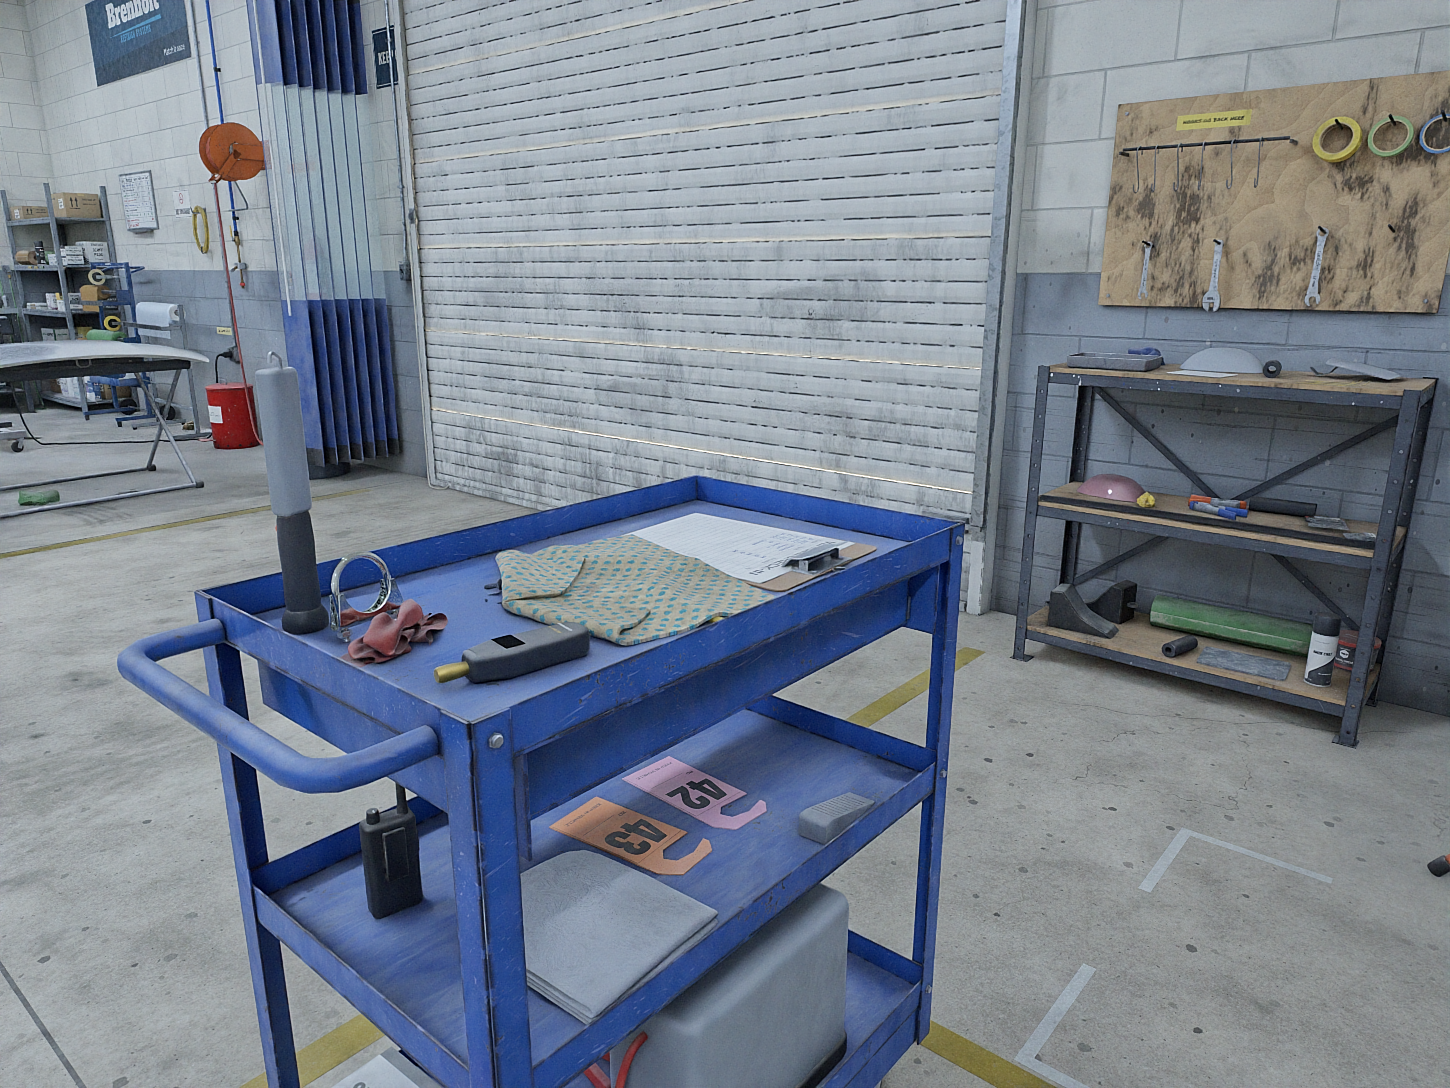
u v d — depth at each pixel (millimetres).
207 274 7355
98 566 4211
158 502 5361
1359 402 2460
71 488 5701
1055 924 1914
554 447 5016
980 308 3401
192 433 7321
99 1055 1596
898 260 3572
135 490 5650
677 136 4126
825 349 3848
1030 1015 1681
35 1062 1581
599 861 1132
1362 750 2605
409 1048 884
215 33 6551
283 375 929
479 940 754
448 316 5413
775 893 1068
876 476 3808
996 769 2506
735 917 1015
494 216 5005
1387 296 2671
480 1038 786
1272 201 2800
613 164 4391
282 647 887
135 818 2283
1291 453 2921
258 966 1091
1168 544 3206
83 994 1730
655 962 972
